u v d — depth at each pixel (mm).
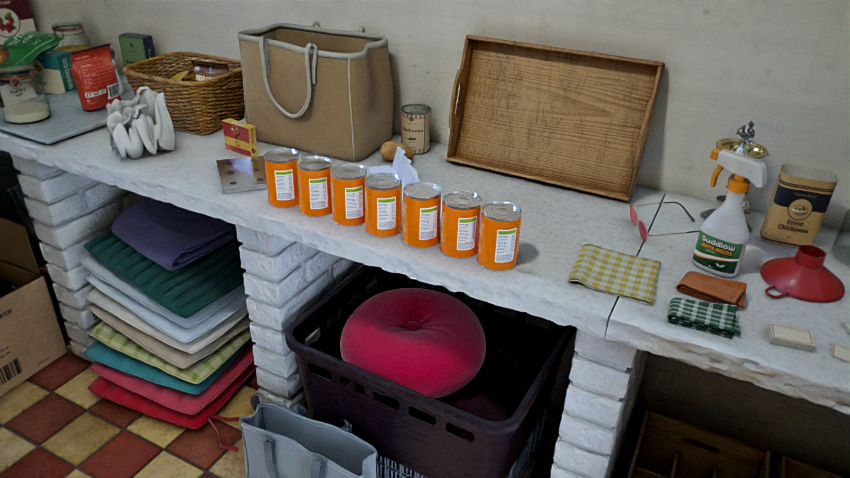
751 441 1692
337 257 1701
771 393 1606
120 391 1924
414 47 1644
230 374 1955
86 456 1767
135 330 1874
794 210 1261
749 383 1622
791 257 1191
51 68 1957
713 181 1155
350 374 1409
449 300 1600
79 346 2070
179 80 1641
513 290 1143
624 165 1459
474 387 1542
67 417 1887
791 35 1259
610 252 1244
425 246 1252
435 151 1682
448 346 1455
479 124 1589
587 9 1412
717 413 1702
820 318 1092
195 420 1847
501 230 1146
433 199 1208
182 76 1759
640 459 1748
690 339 1033
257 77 1598
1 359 1922
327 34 1680
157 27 2024
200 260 1901
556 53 1476
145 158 1593
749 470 1610
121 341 1896
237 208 1388
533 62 1502
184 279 1821
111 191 1960
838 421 1558
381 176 1284
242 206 1388
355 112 1541
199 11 1918
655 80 1359
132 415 1901
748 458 1596
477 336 1518
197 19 1935
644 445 1721
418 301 1595
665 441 1685
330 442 1560
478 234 1223
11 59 1842
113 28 2117
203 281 1839
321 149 1614
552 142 1520
